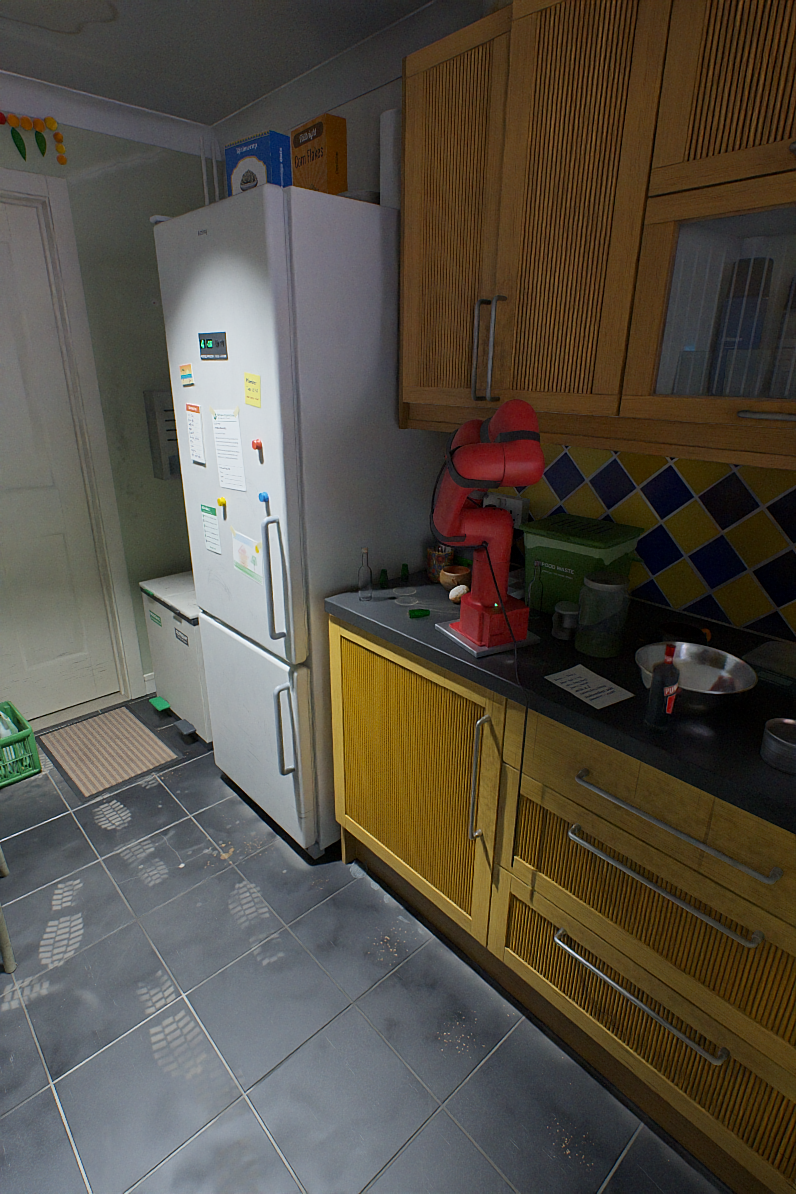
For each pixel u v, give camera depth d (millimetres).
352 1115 1305
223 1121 1294
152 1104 1323
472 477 1098
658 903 1087
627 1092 1336
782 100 866
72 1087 1353
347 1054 1421
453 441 1289
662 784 1019
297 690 1721
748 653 1277
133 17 1657
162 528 2801
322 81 1979
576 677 1221
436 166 1313
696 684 1173
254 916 1773
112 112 2227
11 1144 1254
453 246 1330
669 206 995
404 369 1514
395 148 1533
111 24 1692
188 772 2395
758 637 1408
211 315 1572
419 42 1701
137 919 1763
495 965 1577
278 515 1559
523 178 1151
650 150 996
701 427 1061
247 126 2331
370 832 1764
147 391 2550
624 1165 1227
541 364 1227
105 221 2333
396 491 1769
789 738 992
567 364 1191
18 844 2033
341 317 1493
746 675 1103
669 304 1123
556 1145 1257
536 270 1184
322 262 1420
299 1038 1453
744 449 1019
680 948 1074
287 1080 1368
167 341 1789
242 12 1630
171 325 1747
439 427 1497
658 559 1557
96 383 2446
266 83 2043
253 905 1809
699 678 1175
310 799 1871
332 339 1492
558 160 1104
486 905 1441
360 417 1612
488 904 1434
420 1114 1308
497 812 1341
